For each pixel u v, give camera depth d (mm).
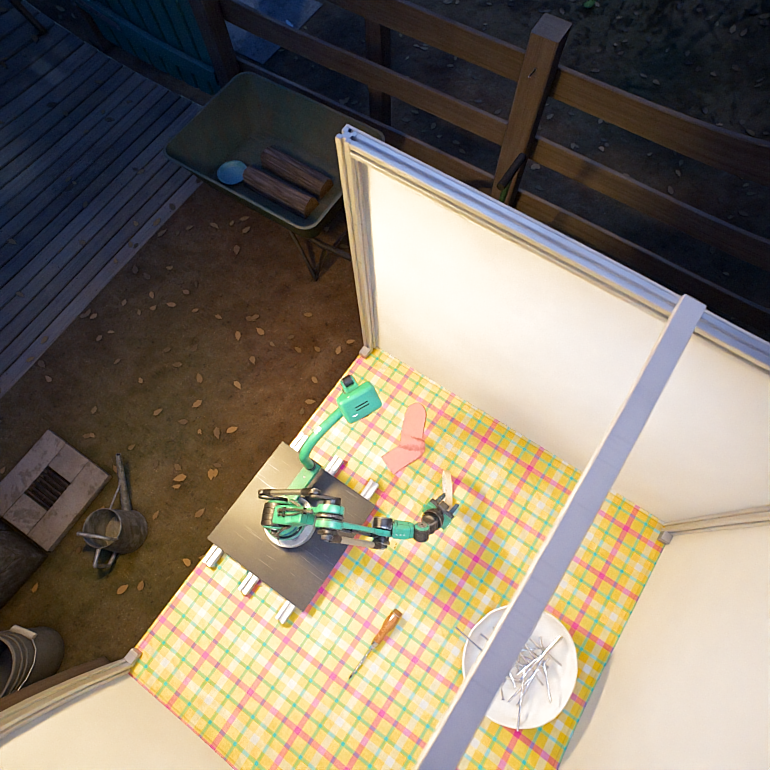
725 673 969
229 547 1461
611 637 1398
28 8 3322
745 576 1064
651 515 1508
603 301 858
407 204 957
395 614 1401
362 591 1450
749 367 738
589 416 1230
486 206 818
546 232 794
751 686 912
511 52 1832
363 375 1674
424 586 1452
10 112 3072
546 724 1330
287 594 1416
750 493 1082
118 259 2719
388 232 1076
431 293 1183
